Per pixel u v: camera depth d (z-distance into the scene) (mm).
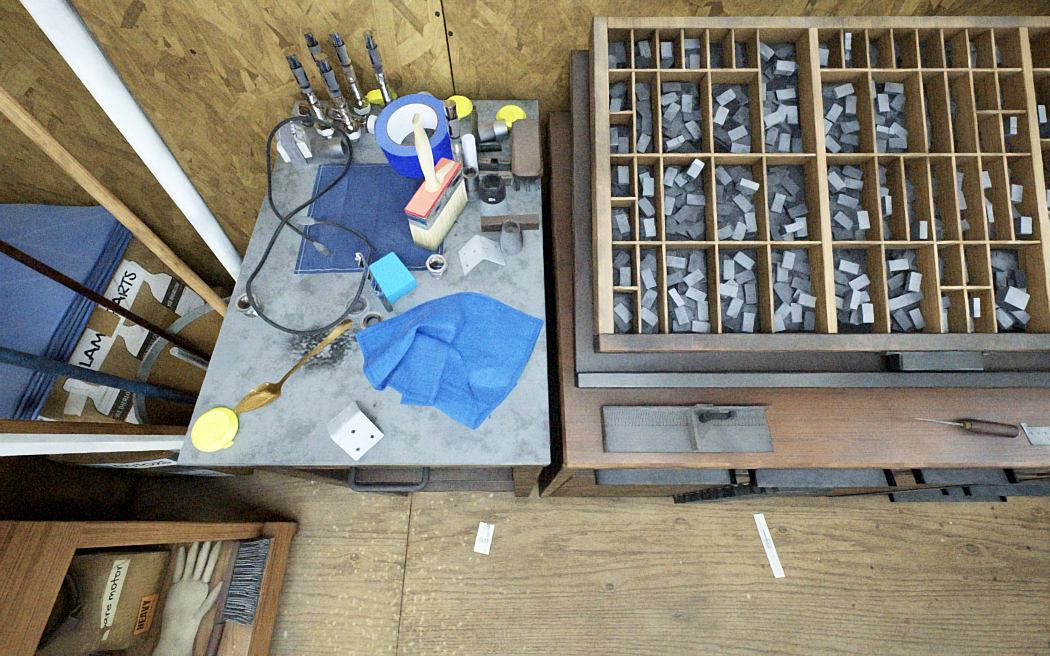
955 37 533
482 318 542
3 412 692
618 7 599
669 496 1199
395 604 1172
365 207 621
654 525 1256
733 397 522
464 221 612
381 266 550
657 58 518
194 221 528
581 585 1191
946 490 973
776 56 536
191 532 846
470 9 601
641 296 512
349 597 1179
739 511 1273
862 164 526
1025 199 513
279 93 718
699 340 484
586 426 507
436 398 484
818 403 519
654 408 502
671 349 483
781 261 514
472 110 712
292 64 570
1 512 961
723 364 519
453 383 492
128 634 922
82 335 821
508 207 623
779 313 507
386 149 605
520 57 664
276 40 640
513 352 519
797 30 524
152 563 988
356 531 1250
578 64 551
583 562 1215
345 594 1182
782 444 498
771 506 1279
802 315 511
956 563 1214
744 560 1217
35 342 740
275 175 650
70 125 775
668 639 1137
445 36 635
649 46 544
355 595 1181
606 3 595
